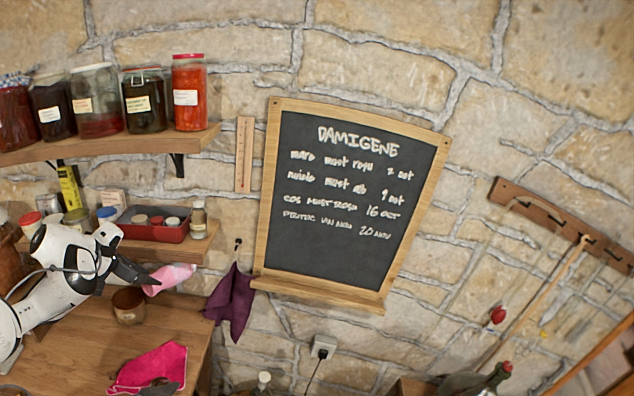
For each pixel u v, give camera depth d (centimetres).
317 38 42.1
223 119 65.0
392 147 56.4
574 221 43.9
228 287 106.2
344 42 41.0
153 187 86.8
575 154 33.4
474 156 49.2
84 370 111.1
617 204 33.8
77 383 108.0
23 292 107.5
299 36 43.0
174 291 122.1
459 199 59.9
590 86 20.9
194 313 124.2
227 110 62.7
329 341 116.0
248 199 82.9
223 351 144.5
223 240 97.0
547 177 42.0
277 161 69.8
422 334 100.8
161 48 51.6
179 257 81.8
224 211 88.1
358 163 63.1
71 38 50.3
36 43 51.1
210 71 55.0
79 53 54.1
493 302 78.3
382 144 56.8
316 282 97.4
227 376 159.7
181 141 55.2
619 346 211.7
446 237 70.0
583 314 62.0
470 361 101.3
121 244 84.9
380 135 55.2
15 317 43.5
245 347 138.0
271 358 139.1
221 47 49.3
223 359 149.6
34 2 40.9
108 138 60.7
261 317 120.6
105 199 88.1
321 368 134.3
